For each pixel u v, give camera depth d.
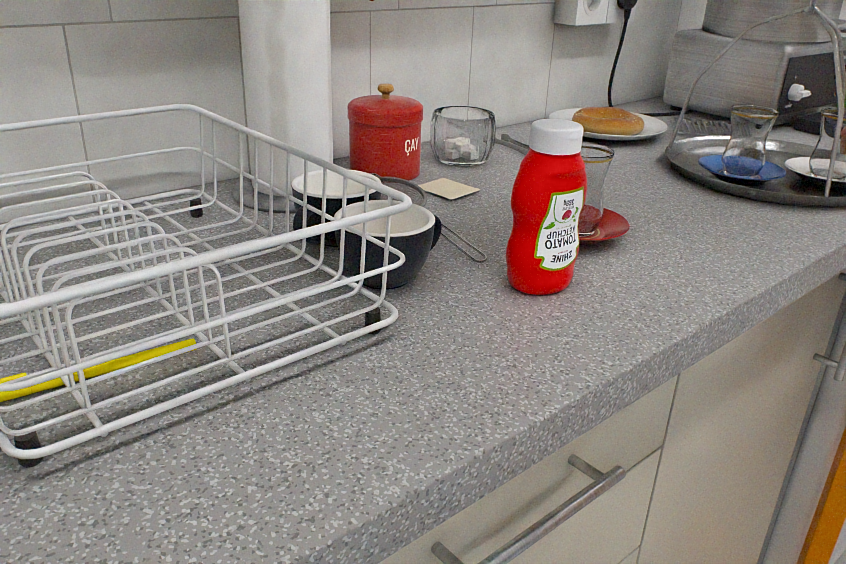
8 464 0.431
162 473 0.429
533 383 0.529
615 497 0.726
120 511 0.400
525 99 1.258
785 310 0.871
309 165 0.836
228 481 0.425
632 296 0.665
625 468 0.717
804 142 1.217
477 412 0.494
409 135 0.923
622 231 0.772
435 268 0.706
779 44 1.224
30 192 0.581
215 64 0.866
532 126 0.614
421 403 0.502
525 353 0.567
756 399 0.918
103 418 0.474
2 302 0.613
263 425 0.474
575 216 0.642
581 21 1.209
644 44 1.435
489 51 1.160
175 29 0.820
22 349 0.547
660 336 0.599
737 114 0.950
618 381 0.548
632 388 0.568
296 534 0.389
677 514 0.872
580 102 1.364
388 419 0.484
